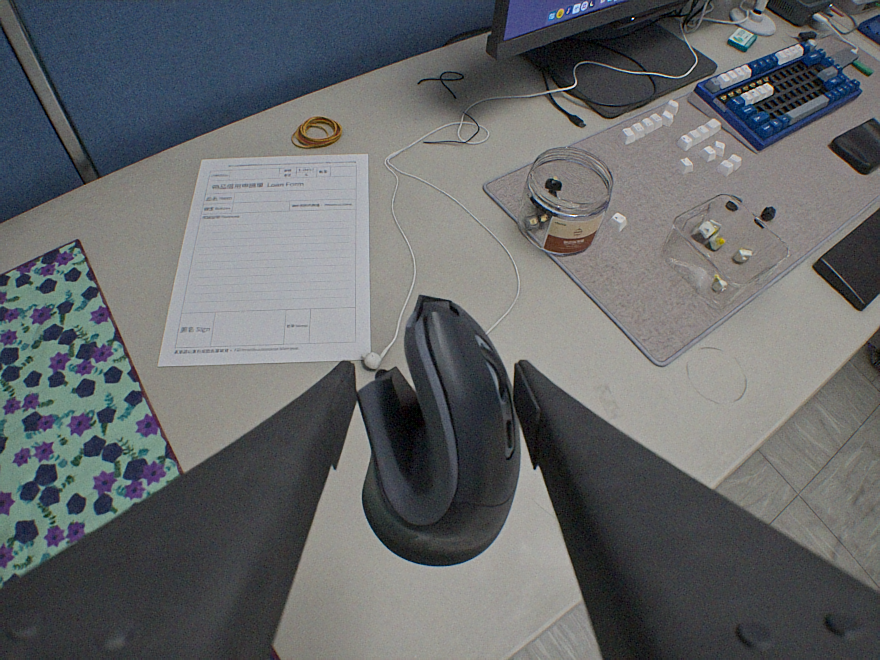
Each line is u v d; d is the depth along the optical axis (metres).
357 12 0.760
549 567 0.473
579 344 0.588
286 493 0.104
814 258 0.667
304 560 0.468
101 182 0.684
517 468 0.190
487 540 0.215
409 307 0.603
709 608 0.069
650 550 0.083
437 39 0.877
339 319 0.591
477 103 0.786
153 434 0.518
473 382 0.159
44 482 0.489
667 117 0.771
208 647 0.067
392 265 0.631
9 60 0.546
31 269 0.610
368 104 0.775
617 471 0.107
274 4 0.683
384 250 0.641
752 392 0.566
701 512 0.092
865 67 0.904
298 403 0.144
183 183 0.686
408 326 0.167
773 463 1.309
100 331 0.572
